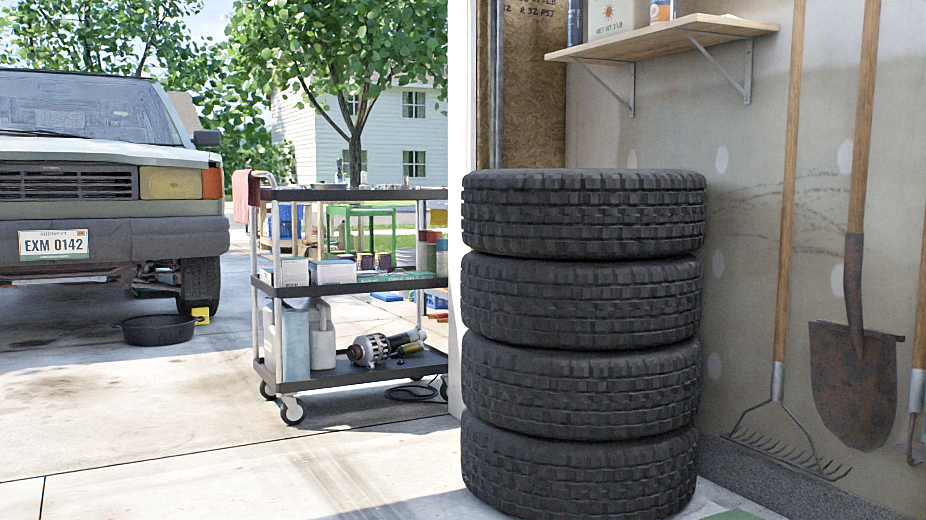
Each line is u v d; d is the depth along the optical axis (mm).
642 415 1938
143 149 4196
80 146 3996
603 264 1913
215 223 4304
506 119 2797
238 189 2882
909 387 1597
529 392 1959
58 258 3869
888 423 1699
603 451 1946
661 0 2049
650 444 1984
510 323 1971
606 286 1900
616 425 1926
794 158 1875
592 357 1927
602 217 1873
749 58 2098
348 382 2872
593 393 1917
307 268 2817
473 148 2717
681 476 2053
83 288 6333
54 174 3998
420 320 3447
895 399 1668
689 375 2028
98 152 3978
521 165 2844
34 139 4062
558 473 1949
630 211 1872
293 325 2806
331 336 3026
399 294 5889
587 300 1902
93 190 4162
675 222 1945
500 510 2058
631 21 2168
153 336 4126
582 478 1937
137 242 4051
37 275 4253
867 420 1769
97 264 4102
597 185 1863
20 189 4007
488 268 2025
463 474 2227
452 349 2915
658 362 1952
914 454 1648
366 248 9829
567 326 1907
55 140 4079
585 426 1926
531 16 2806
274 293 2723
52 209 3909
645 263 1939
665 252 1931
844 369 1806
